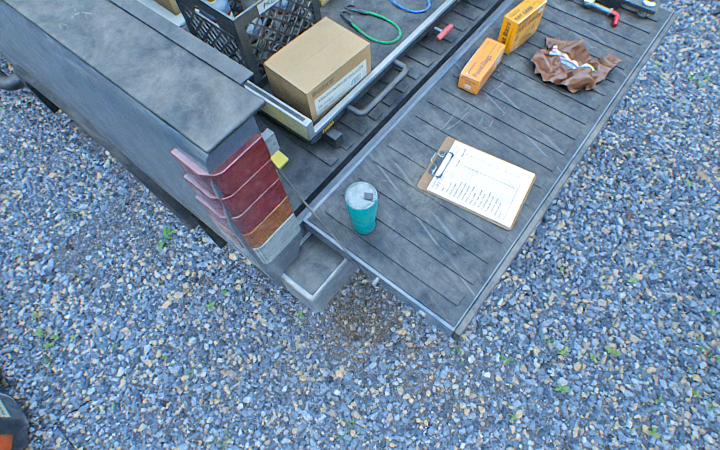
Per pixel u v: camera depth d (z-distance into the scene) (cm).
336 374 190.8
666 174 230.4
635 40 163.2
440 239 128.9
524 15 151.3
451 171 138.5
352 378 189.6
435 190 135.5
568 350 191.3
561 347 191.7
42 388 192.6
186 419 184.0
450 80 157.6
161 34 93.6
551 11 172.8
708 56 269.4
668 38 276.9
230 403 186.2
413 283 123.0
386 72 151.6
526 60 160.9
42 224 231.4
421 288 122.2
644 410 179.2
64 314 207.7
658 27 166.5
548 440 175.8
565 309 200.3
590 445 173.7
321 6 164.2
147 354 197.7
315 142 143.2
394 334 197.9
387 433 179.6
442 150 142.7
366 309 203.6
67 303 210.3
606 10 168.7
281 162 142.0
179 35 92.3
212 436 180.8
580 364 188.3
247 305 205.7
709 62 266.4
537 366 188.6
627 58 159.6
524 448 174.6
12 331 205.0
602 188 228.3
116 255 221.7
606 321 196.0
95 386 192.0
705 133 242.7
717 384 182.7
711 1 291.9
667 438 173.8
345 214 133.5
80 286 213.8
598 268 208.6
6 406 174.6
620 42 163.5
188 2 133.0
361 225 123.8
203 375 192.2
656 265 207.4
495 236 128.3
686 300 199.8
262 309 204.5
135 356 197.7
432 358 192.3
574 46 153.4
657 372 185.4
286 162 143.1
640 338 192.7
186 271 215.3
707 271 205.5
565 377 186.6
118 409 187.0
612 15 168.4
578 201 226.1
